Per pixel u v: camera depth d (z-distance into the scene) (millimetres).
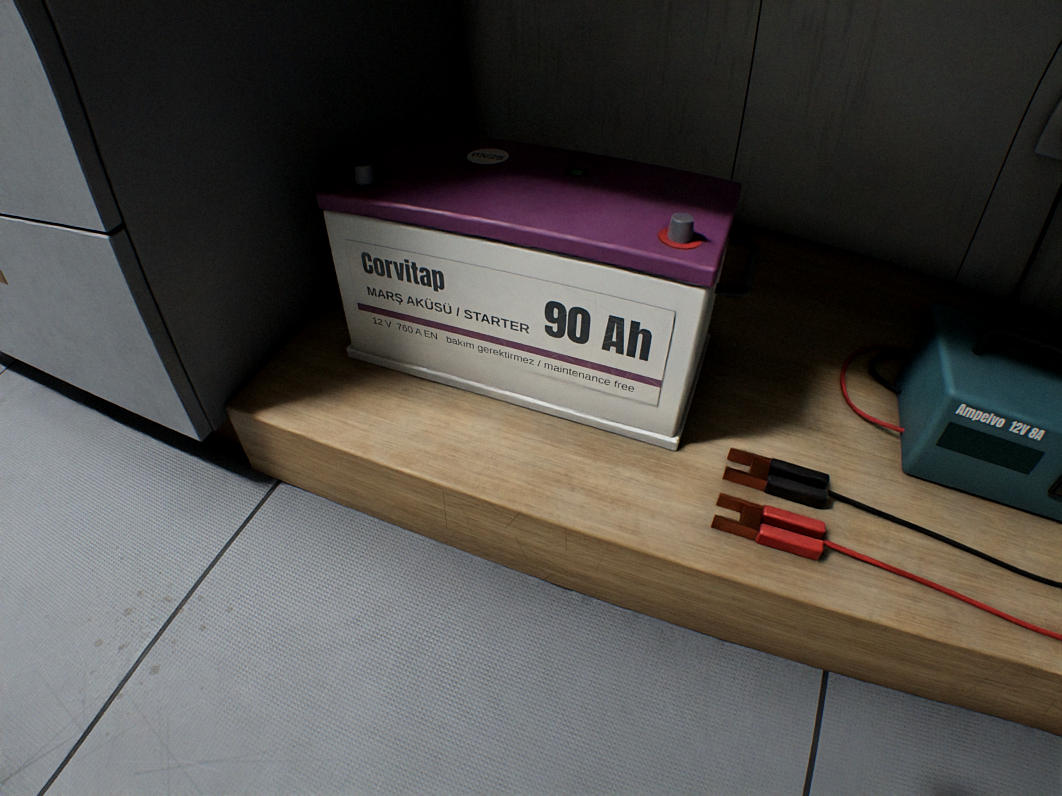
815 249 825
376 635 538
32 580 559
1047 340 452
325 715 484
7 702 465
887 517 496
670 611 530
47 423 726
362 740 470
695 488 528
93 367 594
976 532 484
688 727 476
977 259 746
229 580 573
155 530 612
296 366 644
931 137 674
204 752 453
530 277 497
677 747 465
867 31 626
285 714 482
